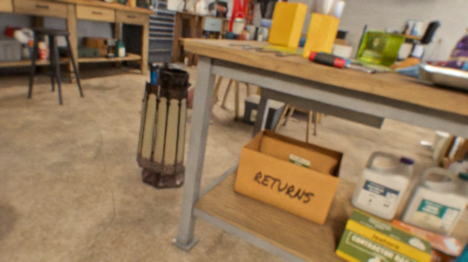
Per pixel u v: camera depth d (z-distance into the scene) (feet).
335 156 4.380
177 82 4.695
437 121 2.264
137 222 4.329
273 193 3.930
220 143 7.548
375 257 3.054
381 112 2.431
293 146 4.617
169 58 15.654
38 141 6.159
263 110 5.305
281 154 4.747
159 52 14.801
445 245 3.385
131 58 12.745
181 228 3.960
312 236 3.516
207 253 3.974
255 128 5.486
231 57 2.773
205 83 3.125
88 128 7.154
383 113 2.427
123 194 4.909
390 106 2.388
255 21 25.067
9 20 9.933
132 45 14.121
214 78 3.202
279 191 3.879
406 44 14.570
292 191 3.797
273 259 4.058
